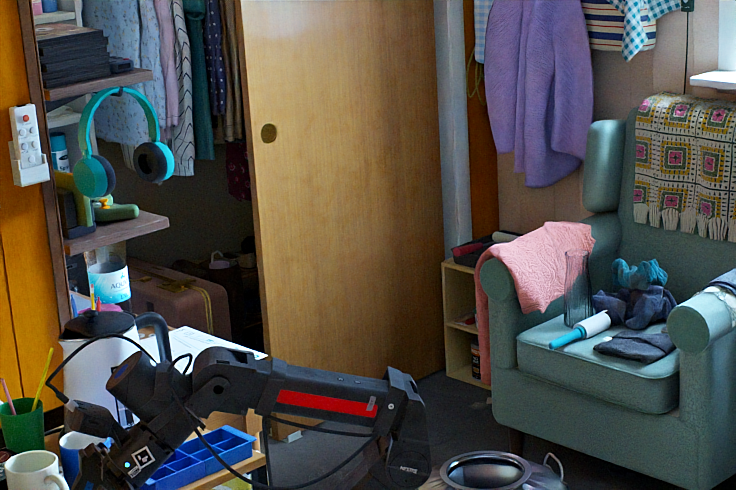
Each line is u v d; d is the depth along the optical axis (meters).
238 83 4.308
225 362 1.649
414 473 1.696
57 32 2.480
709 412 3.420
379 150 4.289
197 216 4.990
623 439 3.618
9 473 2.096
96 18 4.227
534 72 4.219
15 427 2.293
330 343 4.288
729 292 3.437
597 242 3.999
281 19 3.931
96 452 1.707
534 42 4.199
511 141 4.333
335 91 4.121
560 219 4.519
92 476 1.709
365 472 1.718
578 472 3.929
